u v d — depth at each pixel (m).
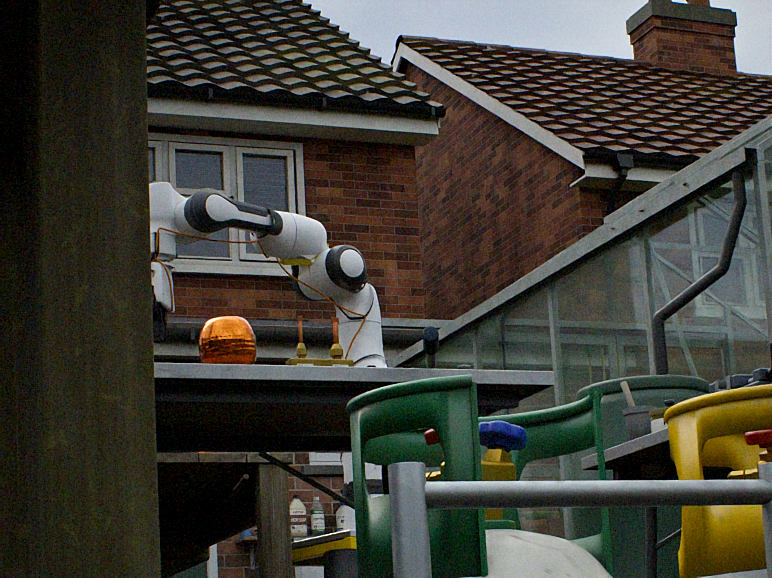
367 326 4.163
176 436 3.321
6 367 1.432
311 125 13.939
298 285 4.195
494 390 3.086
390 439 1.400
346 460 4.126
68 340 1.035
